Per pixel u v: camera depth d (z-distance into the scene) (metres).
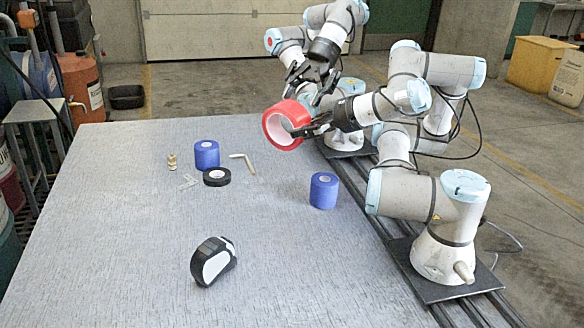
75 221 0.946
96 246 0.876
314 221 0.990
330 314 0.749
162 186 1.091
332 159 1.225
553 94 4.402
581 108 4.255
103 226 0.935
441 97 0.840
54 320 0.707
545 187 2.808
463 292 0.775
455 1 5.485
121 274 0.809
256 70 4.855
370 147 1.294
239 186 1.109
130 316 0.723
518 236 2.320
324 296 0.785
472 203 0.717
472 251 0.801
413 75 0.767
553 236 2.334
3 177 1.866
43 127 2.330
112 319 0.715
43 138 2.323
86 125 1.397
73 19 3.015
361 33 5.612
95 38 3.627
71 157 1.202
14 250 1.451
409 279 0.799
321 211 1.027
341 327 0.725
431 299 0.757
